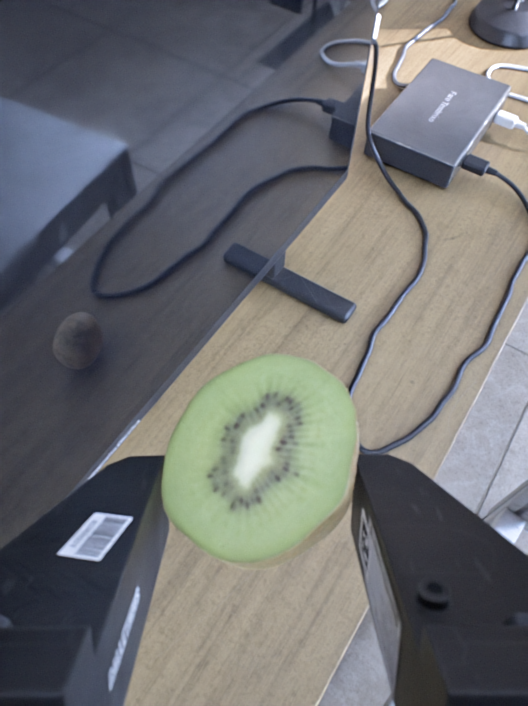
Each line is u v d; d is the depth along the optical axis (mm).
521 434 1113
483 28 812
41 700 80
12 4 184
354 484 160
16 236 235
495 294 580
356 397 517
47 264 259
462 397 518
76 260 276
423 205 645
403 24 840
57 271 268
